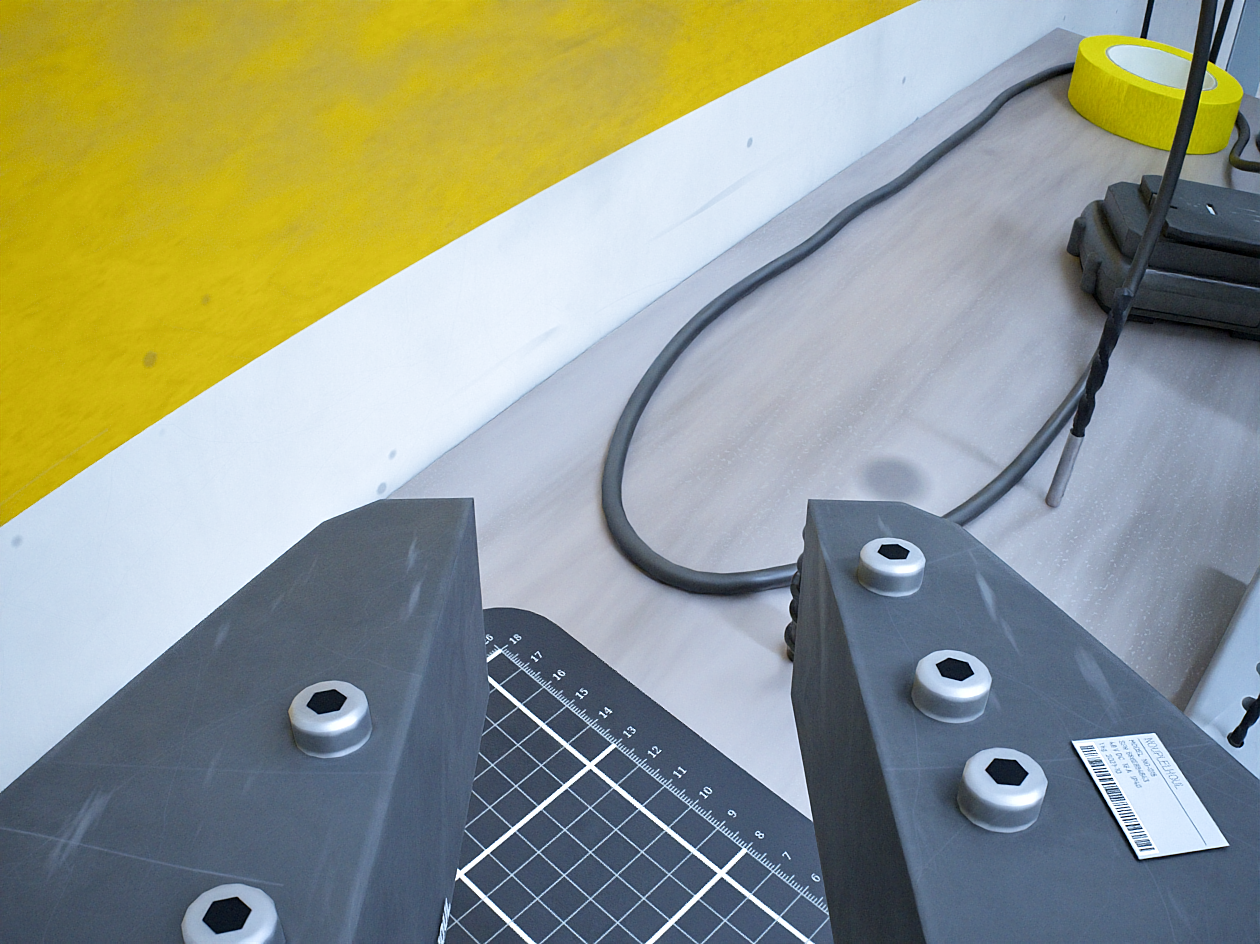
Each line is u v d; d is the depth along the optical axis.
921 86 0.653
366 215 0.330
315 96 0.291
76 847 0.066
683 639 0.348
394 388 0.379
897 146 0.623
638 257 0.473
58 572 0.287
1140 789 0.072
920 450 0.419
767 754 0.317
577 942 0.269
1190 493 0.406
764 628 0.353
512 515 0.387
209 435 0.316
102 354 0.270
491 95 0.351
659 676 0.337
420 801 0.083
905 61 0.616
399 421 0.389
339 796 0.072
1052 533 0.388
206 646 0.088
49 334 0.253
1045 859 0.067
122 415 0.285
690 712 0.328
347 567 0.100
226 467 0.327
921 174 0.596
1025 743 0.078
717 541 0.381
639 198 0.453
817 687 0.105
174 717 0.080
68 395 0.266
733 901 0.279
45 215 0.238
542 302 0.430
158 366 0.288
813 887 0.282
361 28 0.293
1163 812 0.070
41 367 0.255
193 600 0.339
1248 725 0.273
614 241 0.452
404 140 0.329
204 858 0.066
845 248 0.530
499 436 0.418
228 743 0.077
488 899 0.277
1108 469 0.415
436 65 0.324
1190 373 0.466
